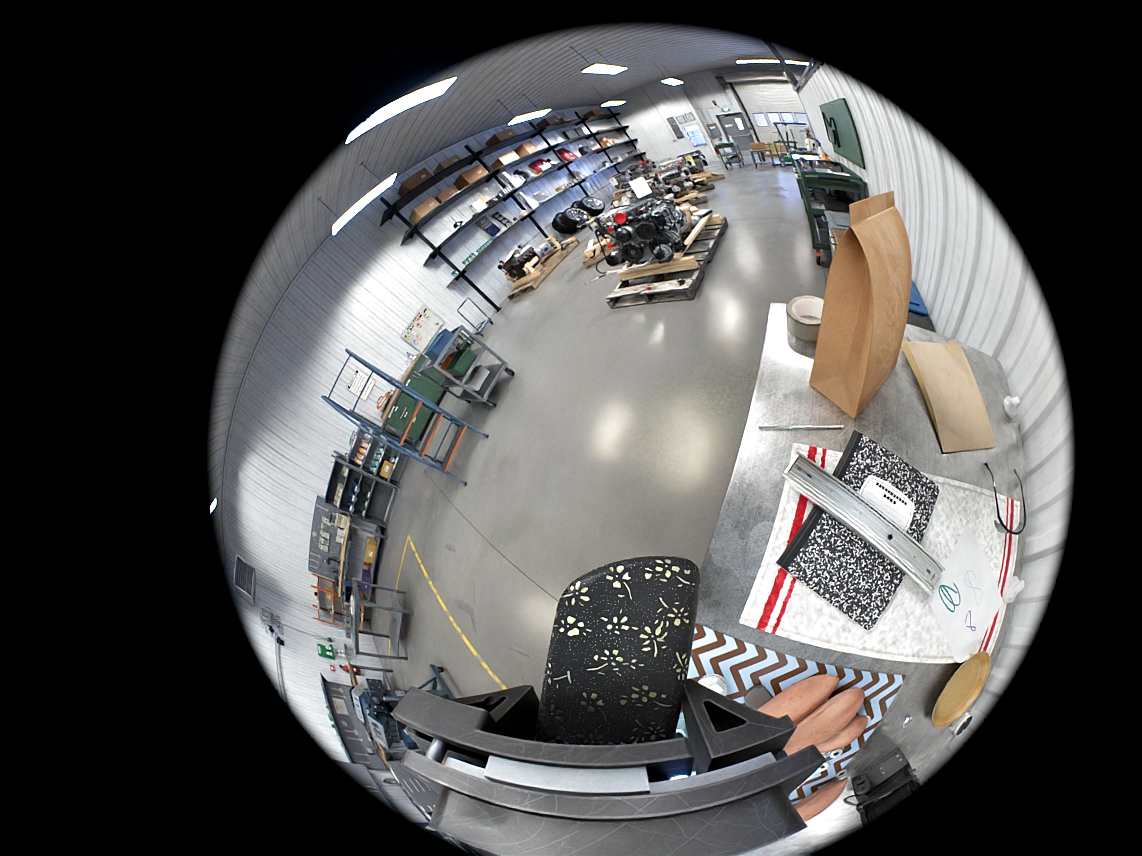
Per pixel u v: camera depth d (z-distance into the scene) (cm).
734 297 184.9
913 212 35.0
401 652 204.7
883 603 22.7
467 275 407.8
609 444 176.6
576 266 373.9
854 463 32.6
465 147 201.9
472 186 284.5
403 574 256.8
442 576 208.3
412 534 275.5
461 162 219.0
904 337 34.7
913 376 31.9
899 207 45.1
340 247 138.0
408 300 322.3
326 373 218.4
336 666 121.9
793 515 35.3
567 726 6.2
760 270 186.8
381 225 189.9
